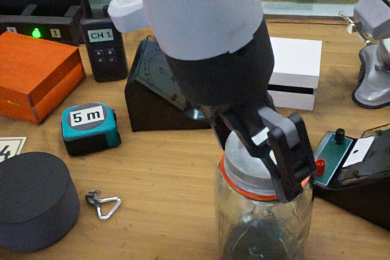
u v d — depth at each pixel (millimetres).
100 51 750
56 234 560
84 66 833
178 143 680
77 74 781
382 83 715
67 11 867
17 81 708
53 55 753
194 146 674
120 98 762
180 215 588
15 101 709
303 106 713
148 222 583
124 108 743
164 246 557
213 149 667
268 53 329
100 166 656
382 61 731
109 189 625
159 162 655
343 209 580
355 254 535
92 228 582
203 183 623
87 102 760
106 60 765
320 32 866
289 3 929
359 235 552
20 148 690
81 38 893
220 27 290
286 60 699
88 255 554
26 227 529
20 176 572
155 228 576
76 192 597
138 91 657
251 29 304
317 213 578
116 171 648
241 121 362
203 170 640
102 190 625
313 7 913
